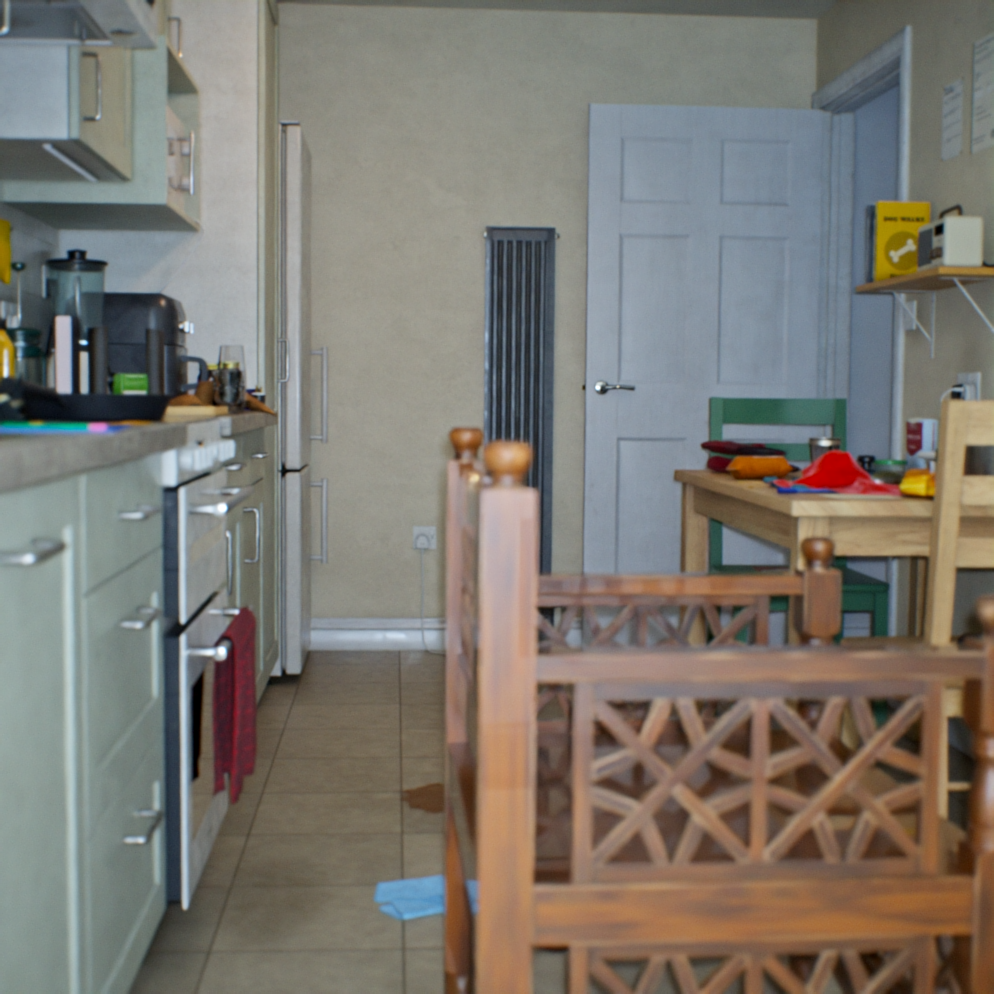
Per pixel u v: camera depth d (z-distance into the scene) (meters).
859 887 1.583
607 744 2.192
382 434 5.334
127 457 1.799
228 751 2.697
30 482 1.320
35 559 1.369
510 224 5.314
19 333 3.222
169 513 2.346
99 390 3.386
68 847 1.686
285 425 4.634
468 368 5.340
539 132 5.298
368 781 3.554
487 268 5.252
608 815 1.820
